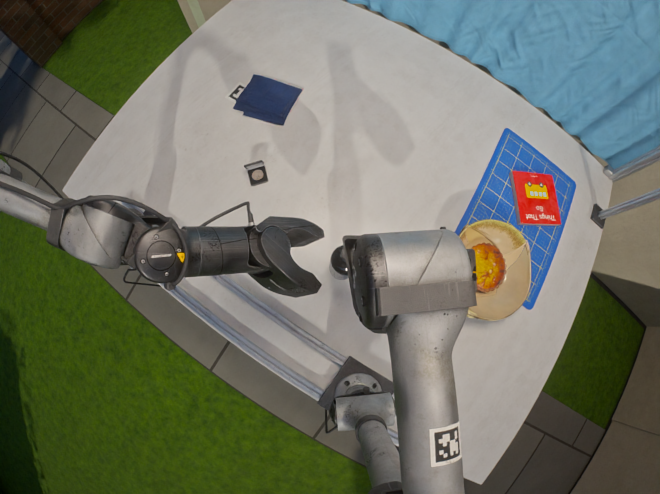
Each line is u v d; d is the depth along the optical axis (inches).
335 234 27.80
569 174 29.48
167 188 28.48
